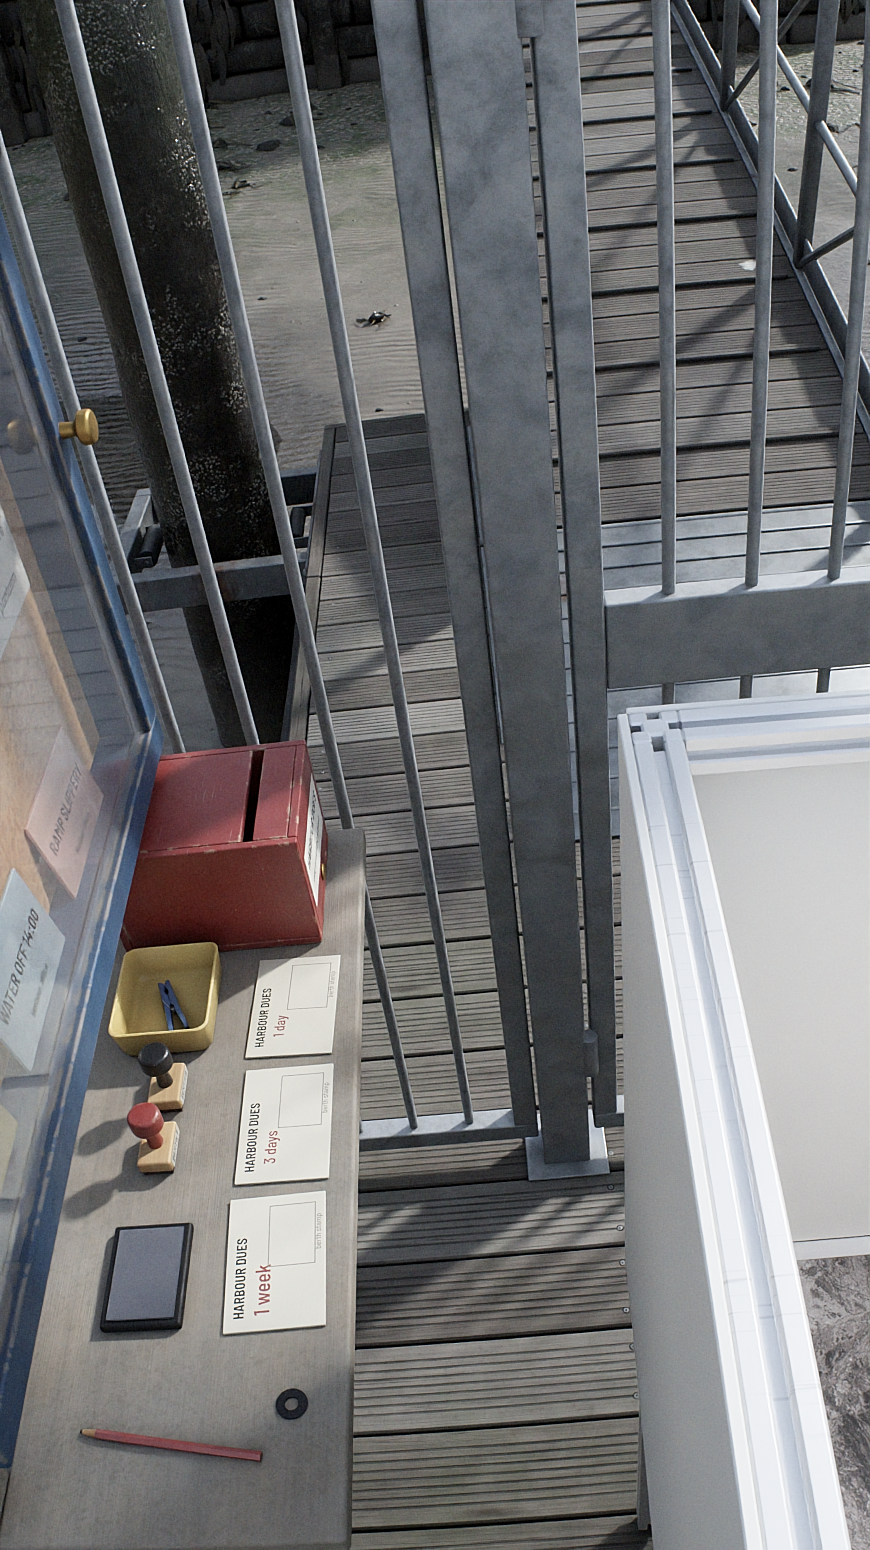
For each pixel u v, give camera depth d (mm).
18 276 992
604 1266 1995
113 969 1316
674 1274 630
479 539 3821
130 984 1270
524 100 1023
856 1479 1006
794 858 832
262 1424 932
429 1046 2377
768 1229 489
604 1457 1764
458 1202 2117
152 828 1253
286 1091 1168
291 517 4250
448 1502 1740
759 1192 502
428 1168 2175
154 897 1258
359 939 1310
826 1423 429
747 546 1377
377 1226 2099
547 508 1300
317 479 4321
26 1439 939
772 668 1473
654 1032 657
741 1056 554
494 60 999
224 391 3740
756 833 817
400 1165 2186
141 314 1176
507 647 1420
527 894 1693
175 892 1253
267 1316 998
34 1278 843
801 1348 450
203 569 1376
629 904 779
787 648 1454
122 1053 1228
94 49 3007
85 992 1024
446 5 968
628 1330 1909
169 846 1229
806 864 836
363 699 3250
